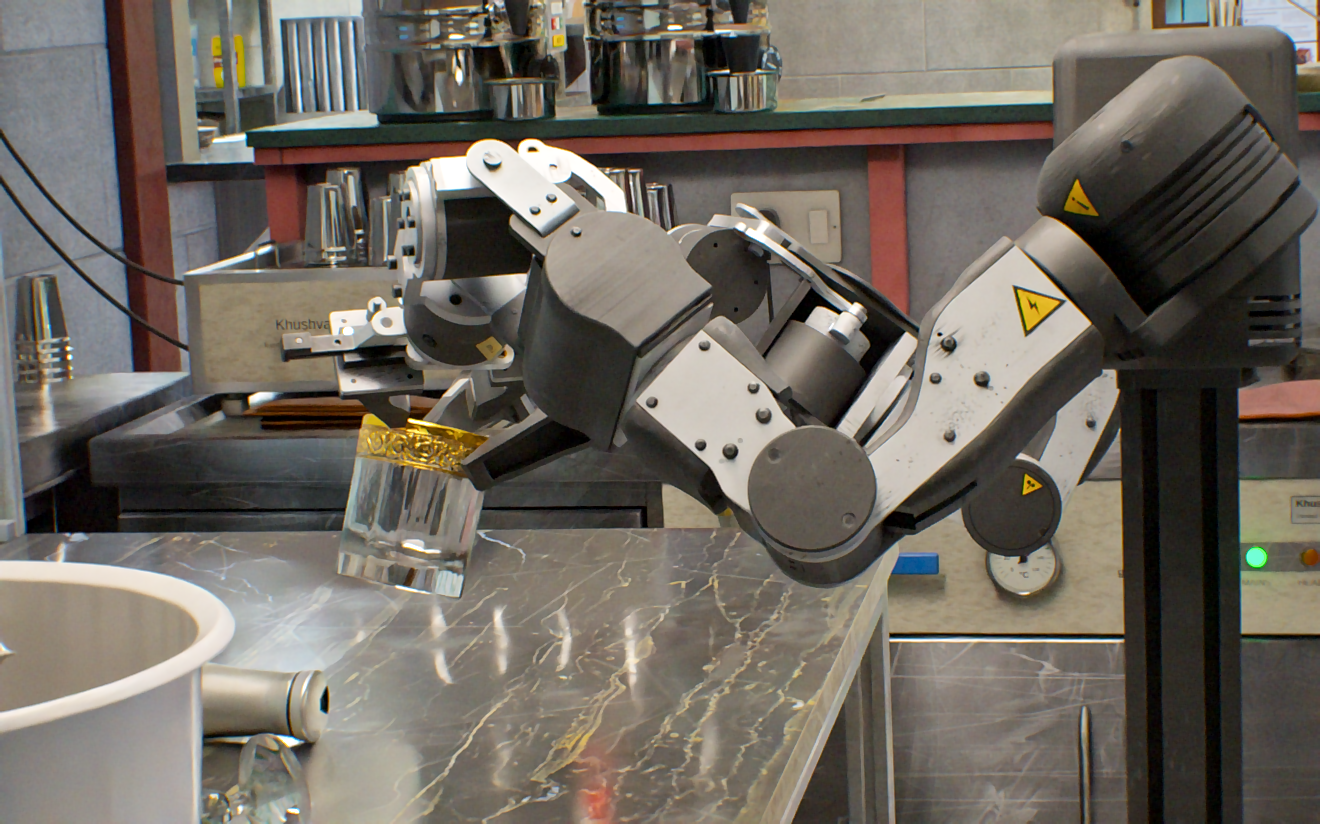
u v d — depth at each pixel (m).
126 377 3.081
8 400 2.477
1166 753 1.409
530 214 1.228
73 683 1.072
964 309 1.203
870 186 3.130
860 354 1.560
